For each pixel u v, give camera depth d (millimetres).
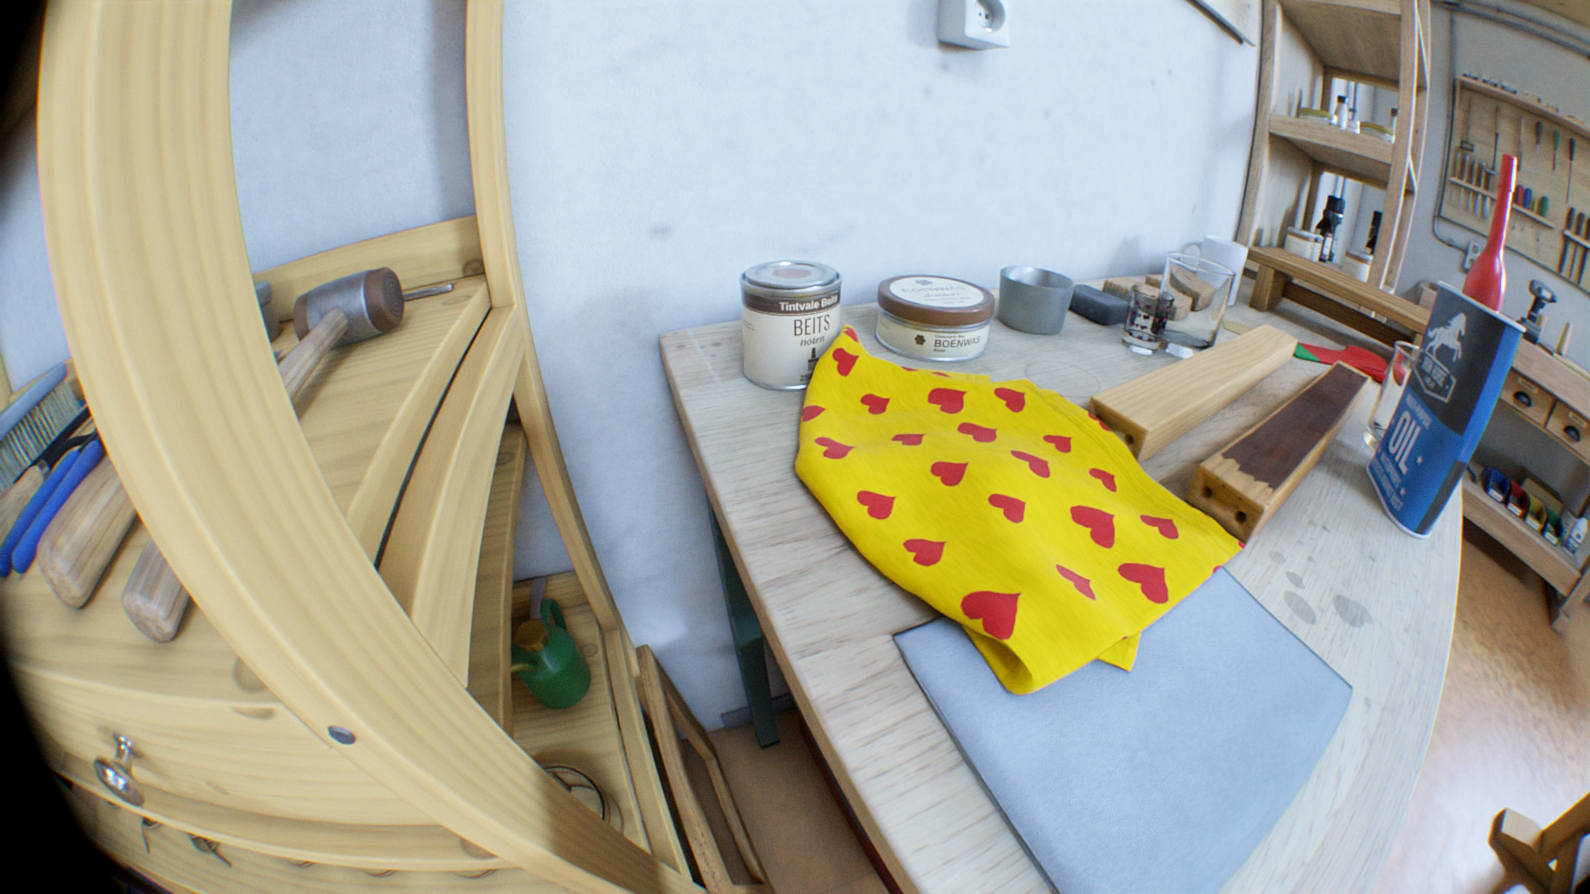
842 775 140
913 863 104
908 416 316
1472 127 887
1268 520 229
